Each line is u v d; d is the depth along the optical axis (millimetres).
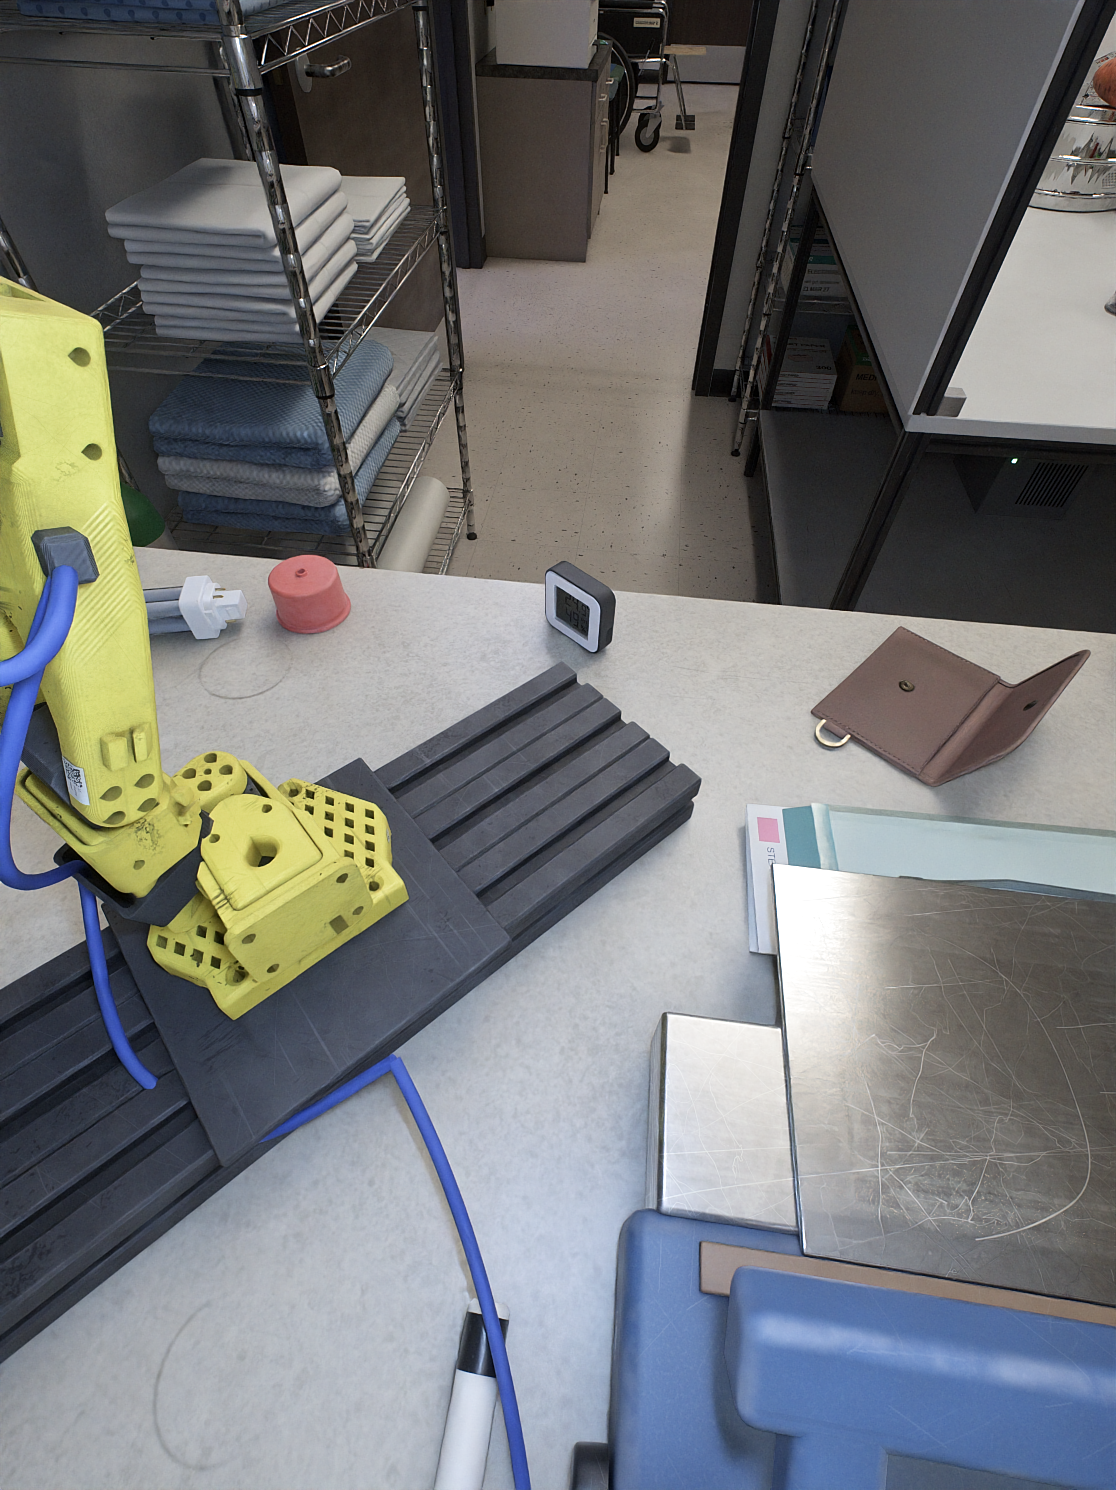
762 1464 210
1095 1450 154
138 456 1264
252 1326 266
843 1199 249
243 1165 291
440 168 1428
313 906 261
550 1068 324
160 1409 252
